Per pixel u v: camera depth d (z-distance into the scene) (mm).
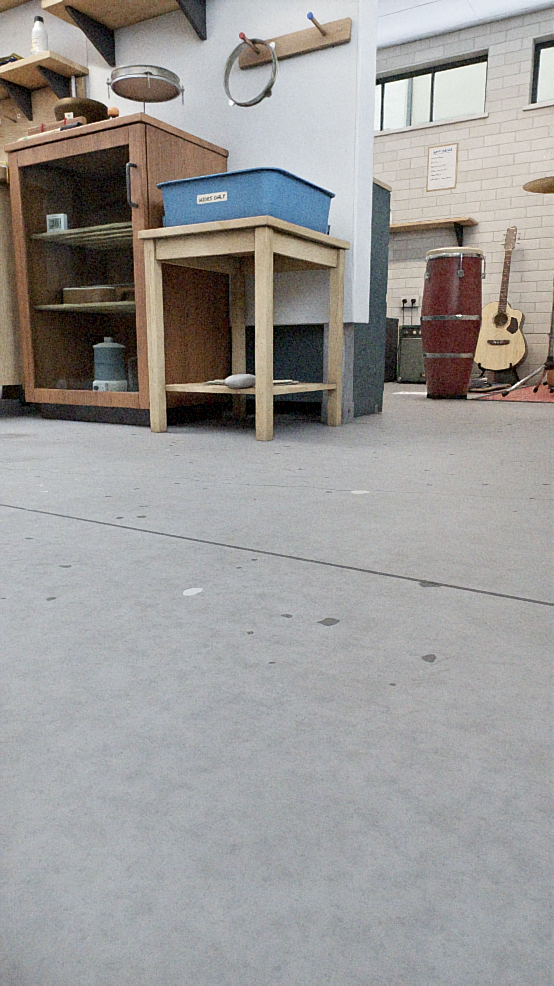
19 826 345
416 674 507
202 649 549
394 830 342
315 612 627
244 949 274
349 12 1999
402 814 354
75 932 282
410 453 1606
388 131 5224
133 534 895
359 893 302
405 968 265
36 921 287
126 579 718
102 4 2261
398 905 296
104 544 848
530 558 791
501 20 4709
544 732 430
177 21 2306
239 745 416
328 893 302
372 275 2491
